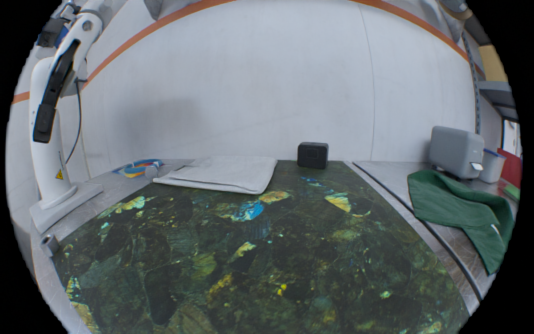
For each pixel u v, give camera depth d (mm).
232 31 332
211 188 227
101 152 560
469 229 53
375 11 232
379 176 262
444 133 211
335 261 97
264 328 52
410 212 136
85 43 53
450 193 137
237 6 302
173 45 361
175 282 78
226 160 372
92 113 505
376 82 315
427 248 74
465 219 69
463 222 68
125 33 351
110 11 65
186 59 373
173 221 151
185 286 77
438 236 82
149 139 471
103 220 125
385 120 339
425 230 97
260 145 417
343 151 386
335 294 69
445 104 261
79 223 102
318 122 376
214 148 440
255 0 289
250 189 213
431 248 73
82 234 86
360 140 369
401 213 139
